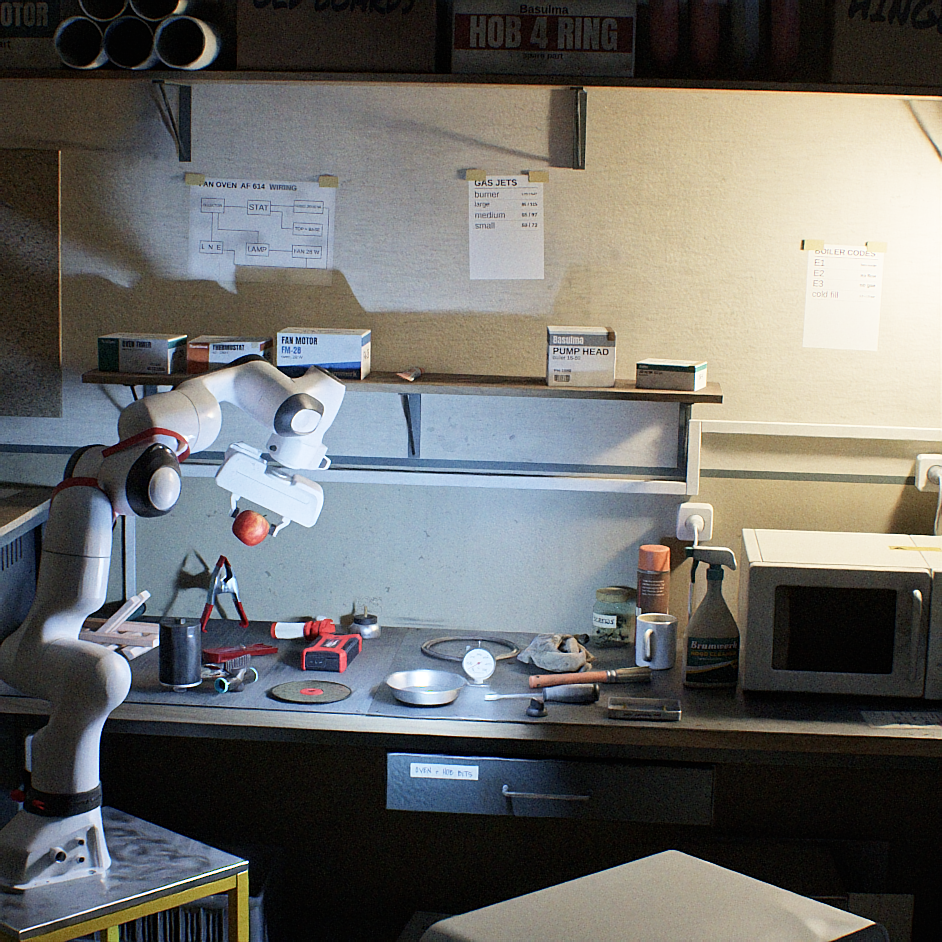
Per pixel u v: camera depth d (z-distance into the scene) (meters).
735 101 3.993
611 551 4.173
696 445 4.101
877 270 4.023
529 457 4.155
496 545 4.193
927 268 4.015
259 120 4.085
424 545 4.207
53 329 4.182
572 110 4.025
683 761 3.909
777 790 4.230
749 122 3.998
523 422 4.143
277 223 4.115
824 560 3.709
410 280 4.114
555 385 3.958
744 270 4.049
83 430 4.230
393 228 4.098
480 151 4.056
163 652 3.659
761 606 3.681
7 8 3.878
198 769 4.337
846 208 4.010
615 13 3.753
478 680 3.800
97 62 3.784
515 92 4.029
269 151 4.094
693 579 3.778
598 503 4.158
